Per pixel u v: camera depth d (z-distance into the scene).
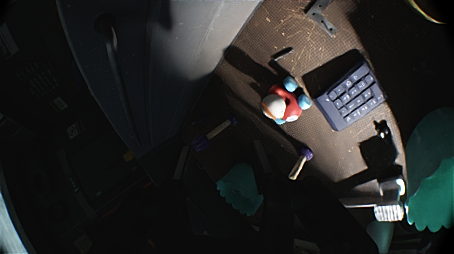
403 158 0.129
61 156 1.406
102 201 1.563
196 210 0.803
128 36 0.132
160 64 0.229
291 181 0.074
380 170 0.179
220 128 0.423
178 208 0.061
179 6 0.139
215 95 0.468
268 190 0.066
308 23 0.178
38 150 1.051
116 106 0.235
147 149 0.714
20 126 0.631
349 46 0.149
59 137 1.460
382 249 0.125
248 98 0.376
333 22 0.147
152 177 0.759
